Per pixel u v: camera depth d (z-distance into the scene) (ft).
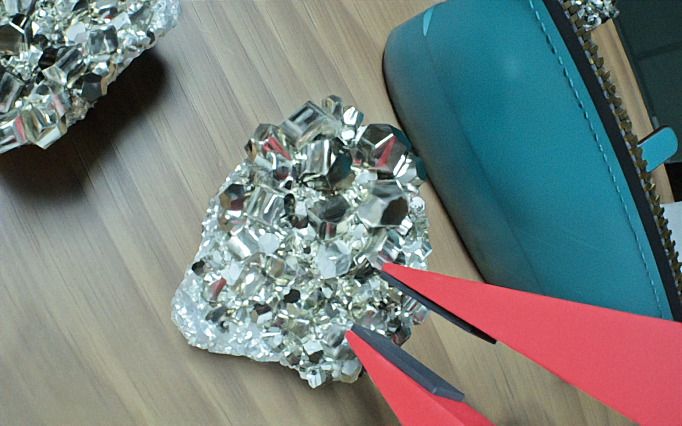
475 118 0.606
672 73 3.359
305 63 0.693
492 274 0.737
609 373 0.266
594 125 0.514
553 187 0.576
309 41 0.696
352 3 0.722
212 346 0.502
